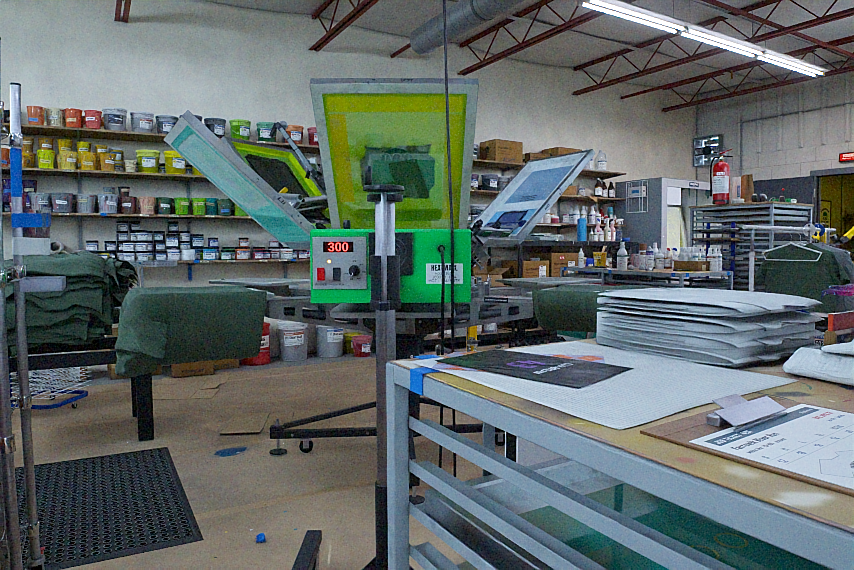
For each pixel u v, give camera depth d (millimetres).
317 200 3435
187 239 5407
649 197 7595
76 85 4994
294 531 2284
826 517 374
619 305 1009
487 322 2902
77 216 4909
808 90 7649
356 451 3204
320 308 3017
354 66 6276
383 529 1502
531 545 671
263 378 4982
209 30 5524
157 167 5062
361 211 2485
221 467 2951
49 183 4930
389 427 924
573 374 800
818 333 946
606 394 700
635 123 8455
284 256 5609
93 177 5098
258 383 4798
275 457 3103
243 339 2630
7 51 4721
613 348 1014
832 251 3946
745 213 5282
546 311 2624
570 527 876
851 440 513
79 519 2328
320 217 3601
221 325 2538
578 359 913
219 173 2698
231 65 5643
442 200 2446
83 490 2610
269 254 5642
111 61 5121
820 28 6021
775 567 748
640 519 898
